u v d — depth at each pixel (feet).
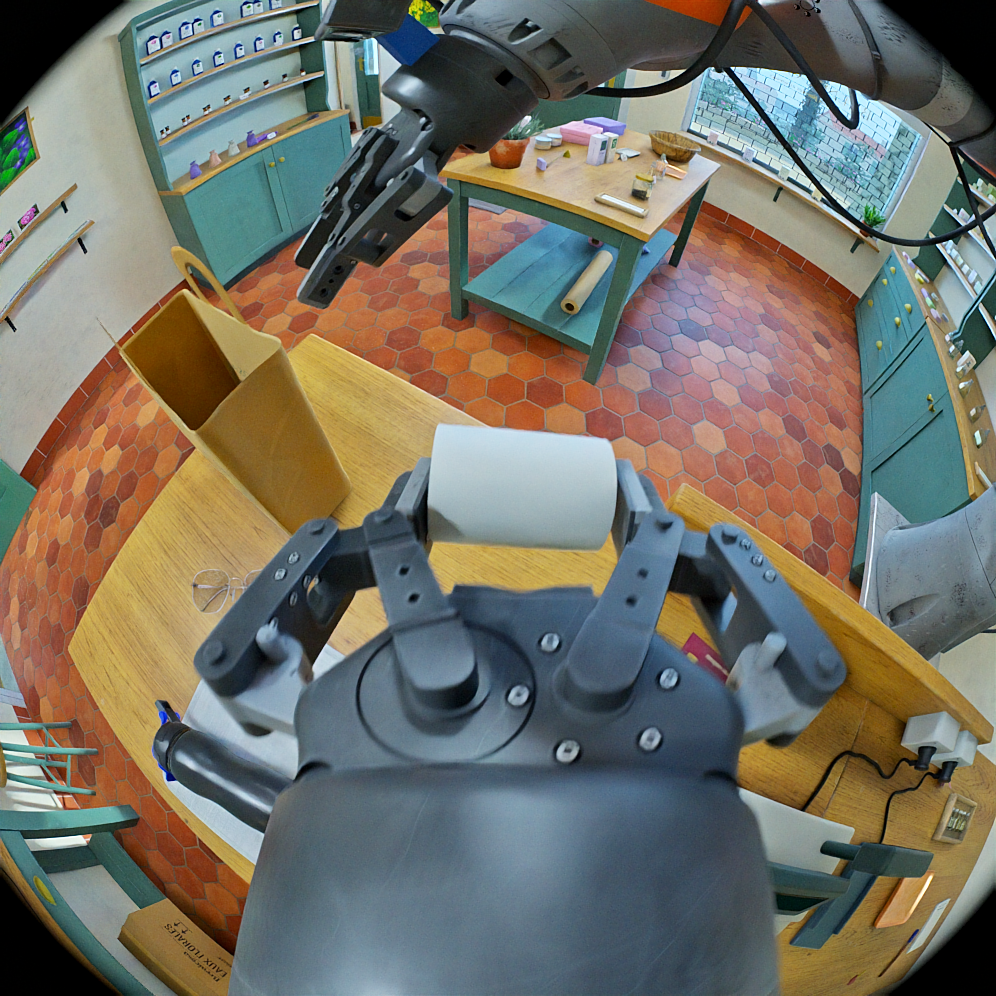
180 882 2.435
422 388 5.606
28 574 3.848
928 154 2.861
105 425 5.198
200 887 2.493
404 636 0.228
